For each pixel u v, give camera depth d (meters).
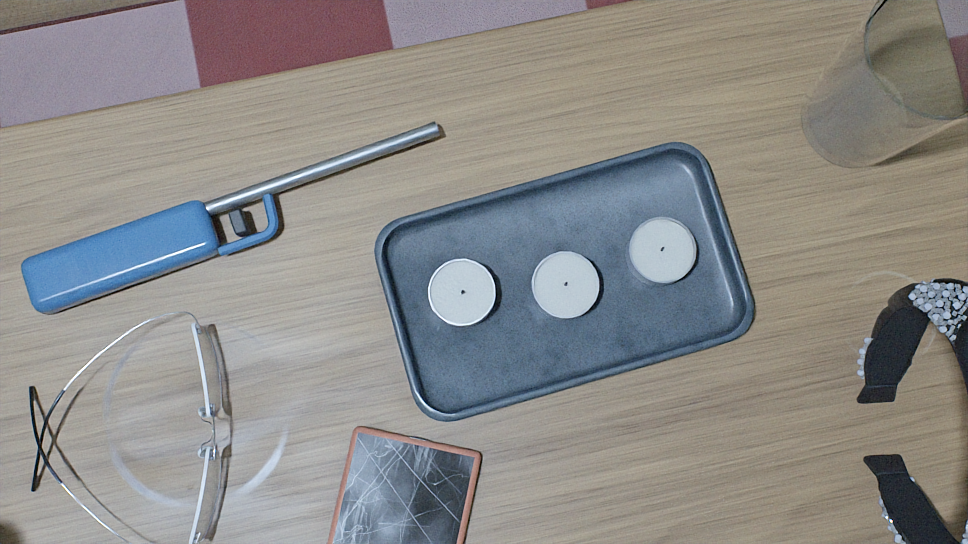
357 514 0.601
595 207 0.631
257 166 0.639
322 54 1.090
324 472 0.614
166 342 0.624
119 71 1.086
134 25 1.093
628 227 0.629
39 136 0.641
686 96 0.646
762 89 0.646
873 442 0.617
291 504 0.611
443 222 0.629
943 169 0.640
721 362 0.623
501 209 0.631
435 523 0.600
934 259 0.632
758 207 0.636
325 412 0.619
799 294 0.629
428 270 0.625
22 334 0.624
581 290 0.610
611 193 0.632
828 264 0.631
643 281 0.621
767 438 0.617
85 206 0.635
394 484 0.603
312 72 0.647
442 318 0.605
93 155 0.640
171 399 0.619
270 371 0.622
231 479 0.613
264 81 0.646
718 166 0.640
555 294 0.610
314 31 1.093
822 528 0.610
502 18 1.095
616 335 0.620
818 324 0.626
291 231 0.633
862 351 0.592
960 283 0.517
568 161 0.640
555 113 0.644
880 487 0.593
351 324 0.626
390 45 1.091
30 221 0.634
